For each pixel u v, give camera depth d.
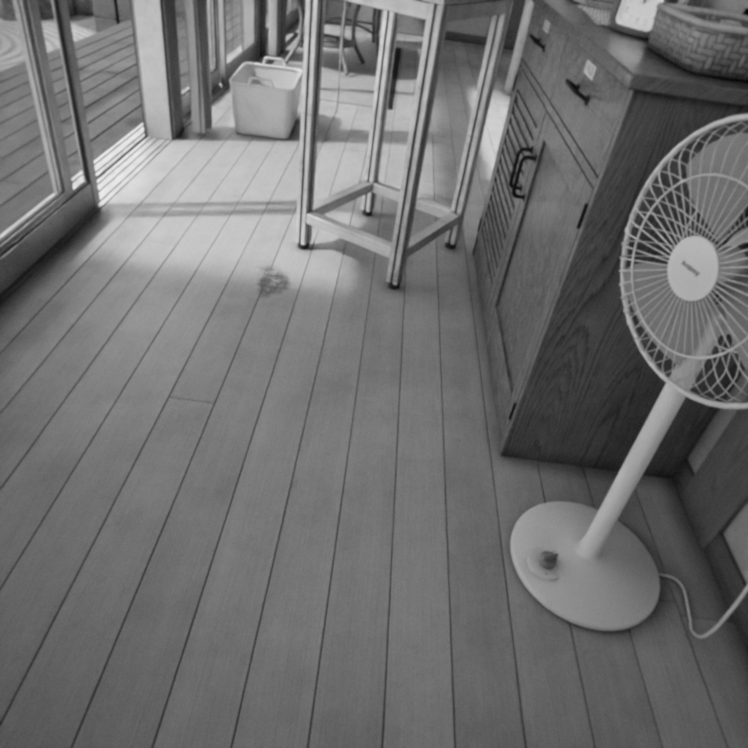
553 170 1.325
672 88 0.903
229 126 3.029
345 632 1.037
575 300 1.149
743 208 0.705
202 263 1.948
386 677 0.986
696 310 0.779
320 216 2.007
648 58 1.022
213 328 1.679
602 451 1.387
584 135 1.122
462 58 5.110
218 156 2.694
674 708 1.002
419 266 2.108
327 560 1.144
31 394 1.394
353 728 0.920
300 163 1.924
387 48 2.009
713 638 1.112
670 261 0.809
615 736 0.956
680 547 1.270
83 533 1.127
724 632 1.124
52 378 1.444
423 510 1.265
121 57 3.822
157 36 2.518
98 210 2.154
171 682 0.940
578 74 1.212
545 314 1.213
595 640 1.081
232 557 1.124
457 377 1.637
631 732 0.964
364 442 1.401
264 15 4.183
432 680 0.991
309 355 1.635
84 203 2.070
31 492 1.184
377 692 0.965
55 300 1.693
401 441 1.418
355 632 1.039
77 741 0.863
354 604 1.080
